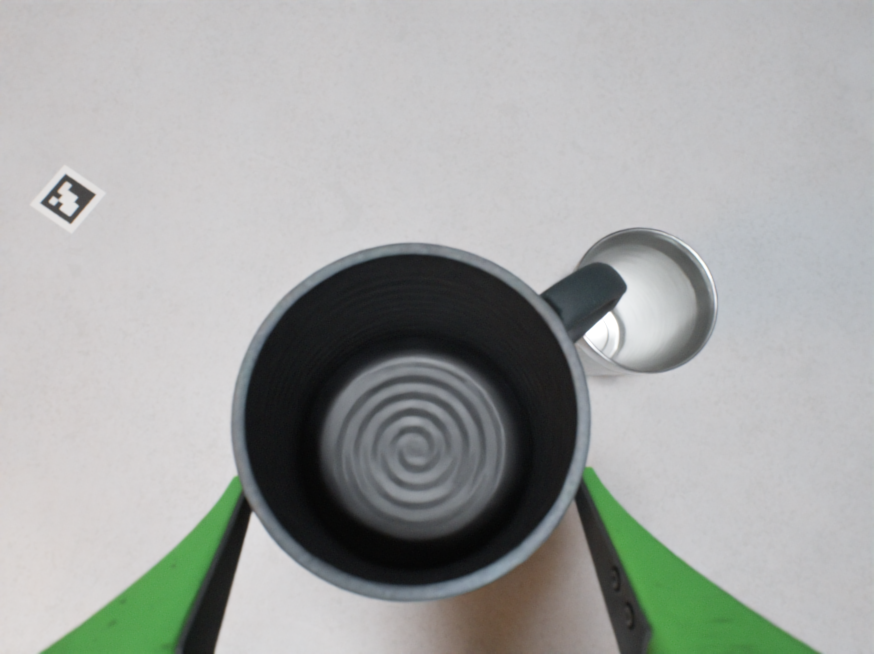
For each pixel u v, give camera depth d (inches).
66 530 19.34
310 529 7.14
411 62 22.80
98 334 20.45
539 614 19.66
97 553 19.27
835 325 21.90
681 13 23.78
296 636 19.16
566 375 6.48
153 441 19.95
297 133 22.07
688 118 23.02
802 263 22.25
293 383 7.82
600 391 21.03
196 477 19.83
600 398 20.99
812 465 20.98
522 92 22.83
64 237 20.95
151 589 5.01
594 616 19.75
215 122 21.97
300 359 7.66
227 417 20.21
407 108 22.47
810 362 21.62
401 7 23.17
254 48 22.55
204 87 22.18
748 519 20.55
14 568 19.07
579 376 6.27
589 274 7.36
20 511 19.37
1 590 18.94
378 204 21.77
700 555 20.26
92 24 22.37
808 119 23.28
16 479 19.52
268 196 21.60
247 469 5.95
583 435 6.09
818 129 23.23
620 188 22.38
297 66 22.52
